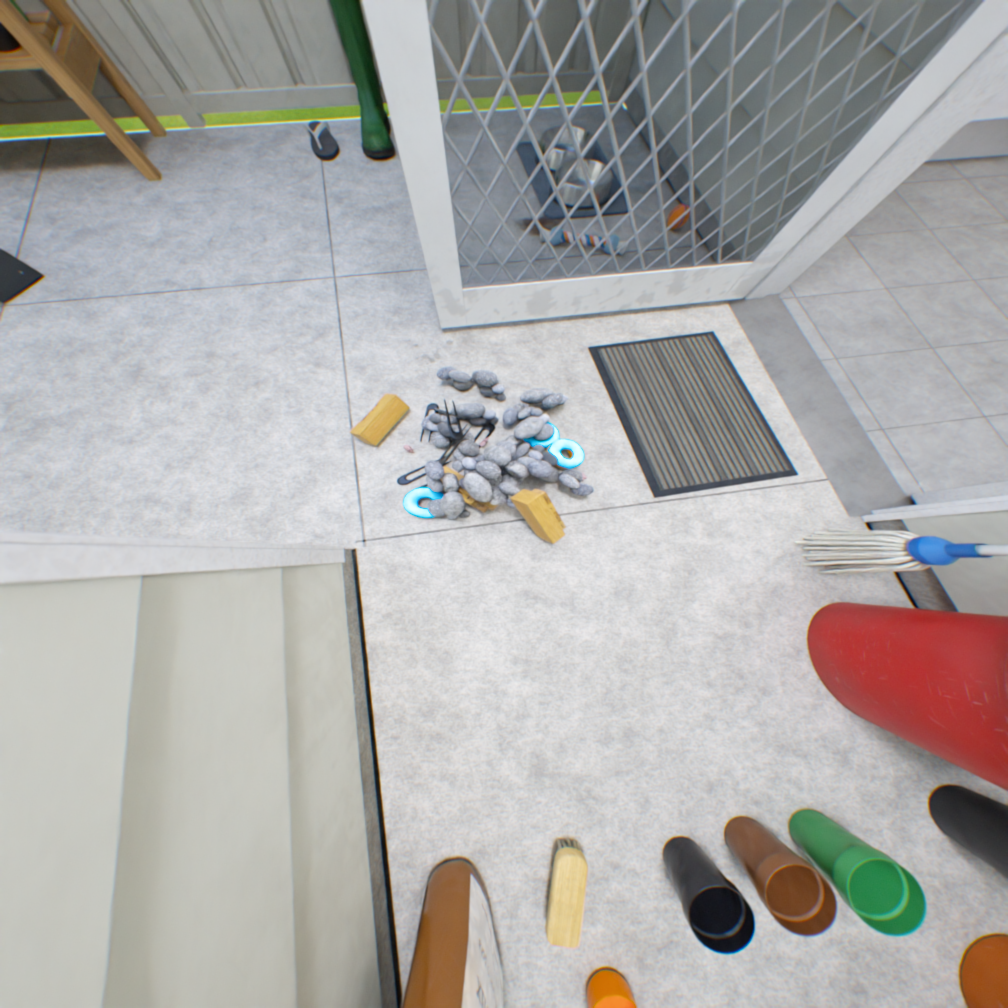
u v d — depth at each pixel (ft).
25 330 2.570
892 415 2.463
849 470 2.303
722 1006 1.498
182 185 3.103
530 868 1.635
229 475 2.234
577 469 2.289
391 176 3.190
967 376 2.582
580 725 1.824
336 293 2.733
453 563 2.080
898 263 2.944
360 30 2.686
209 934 0.796
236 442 2.309
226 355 2.529
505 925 1.569
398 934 1.554
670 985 1.516
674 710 1.853
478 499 1.791
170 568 0.872
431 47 1.158
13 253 2.810
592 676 1.899
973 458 2.365
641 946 1.555
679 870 1.518
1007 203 3.216
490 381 2.229
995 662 1.231
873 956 1.557
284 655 1.283
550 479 2.150
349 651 1.733
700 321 2.706
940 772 1.784
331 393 2.442
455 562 2.082
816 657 1.903
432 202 1.656
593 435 2.372
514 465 1.850
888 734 1.835
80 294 2.687
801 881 1.499
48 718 0.607
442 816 1.692
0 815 0.532
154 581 0.865
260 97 3.223
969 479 2.314
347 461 2.279
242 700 1.031
